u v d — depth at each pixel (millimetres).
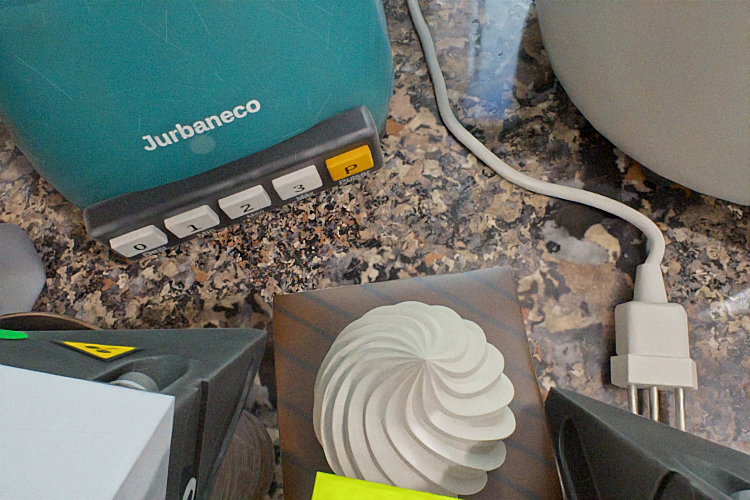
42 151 258
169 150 257
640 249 301
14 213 349
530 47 339
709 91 223
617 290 296
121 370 80
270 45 237
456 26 349
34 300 318
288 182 275
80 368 75
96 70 224
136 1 209
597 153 317
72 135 246
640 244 301
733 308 288
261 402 302
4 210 350
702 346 285
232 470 206
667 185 307
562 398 124
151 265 330
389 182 327
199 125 252
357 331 113
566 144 321
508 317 130
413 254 314
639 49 233
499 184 319
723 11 193
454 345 107
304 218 327
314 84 257
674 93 236
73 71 223
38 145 256
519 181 313
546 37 299
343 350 111
